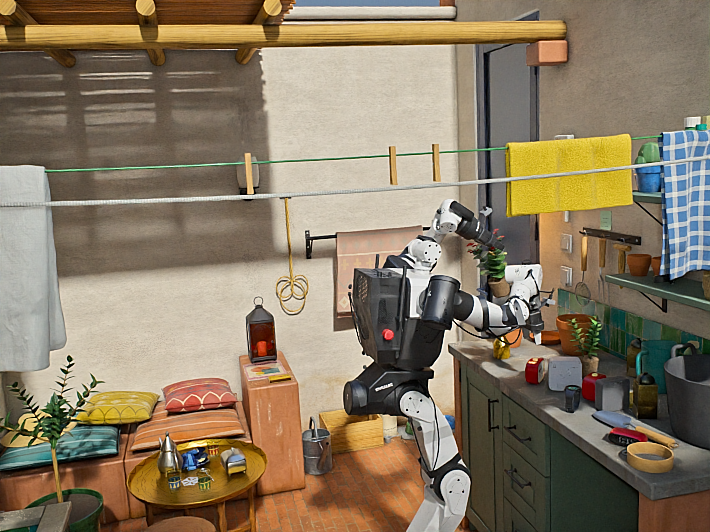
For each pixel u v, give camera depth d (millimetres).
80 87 3512
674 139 1435
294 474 3512
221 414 3540
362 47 3846
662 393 2303
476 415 2840
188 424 3435
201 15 2757
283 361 3784
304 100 3811
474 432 2879
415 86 3961
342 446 3939
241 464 2878
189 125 3677
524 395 2351
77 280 3659
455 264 4206
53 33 2371
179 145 3680
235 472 2873
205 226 3784
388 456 3868
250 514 3081
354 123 3904
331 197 3939
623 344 2660
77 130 3541
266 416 3423
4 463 3164
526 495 2457
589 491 2358
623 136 1407
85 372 3746
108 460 3284
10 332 1139
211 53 3647
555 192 1378
